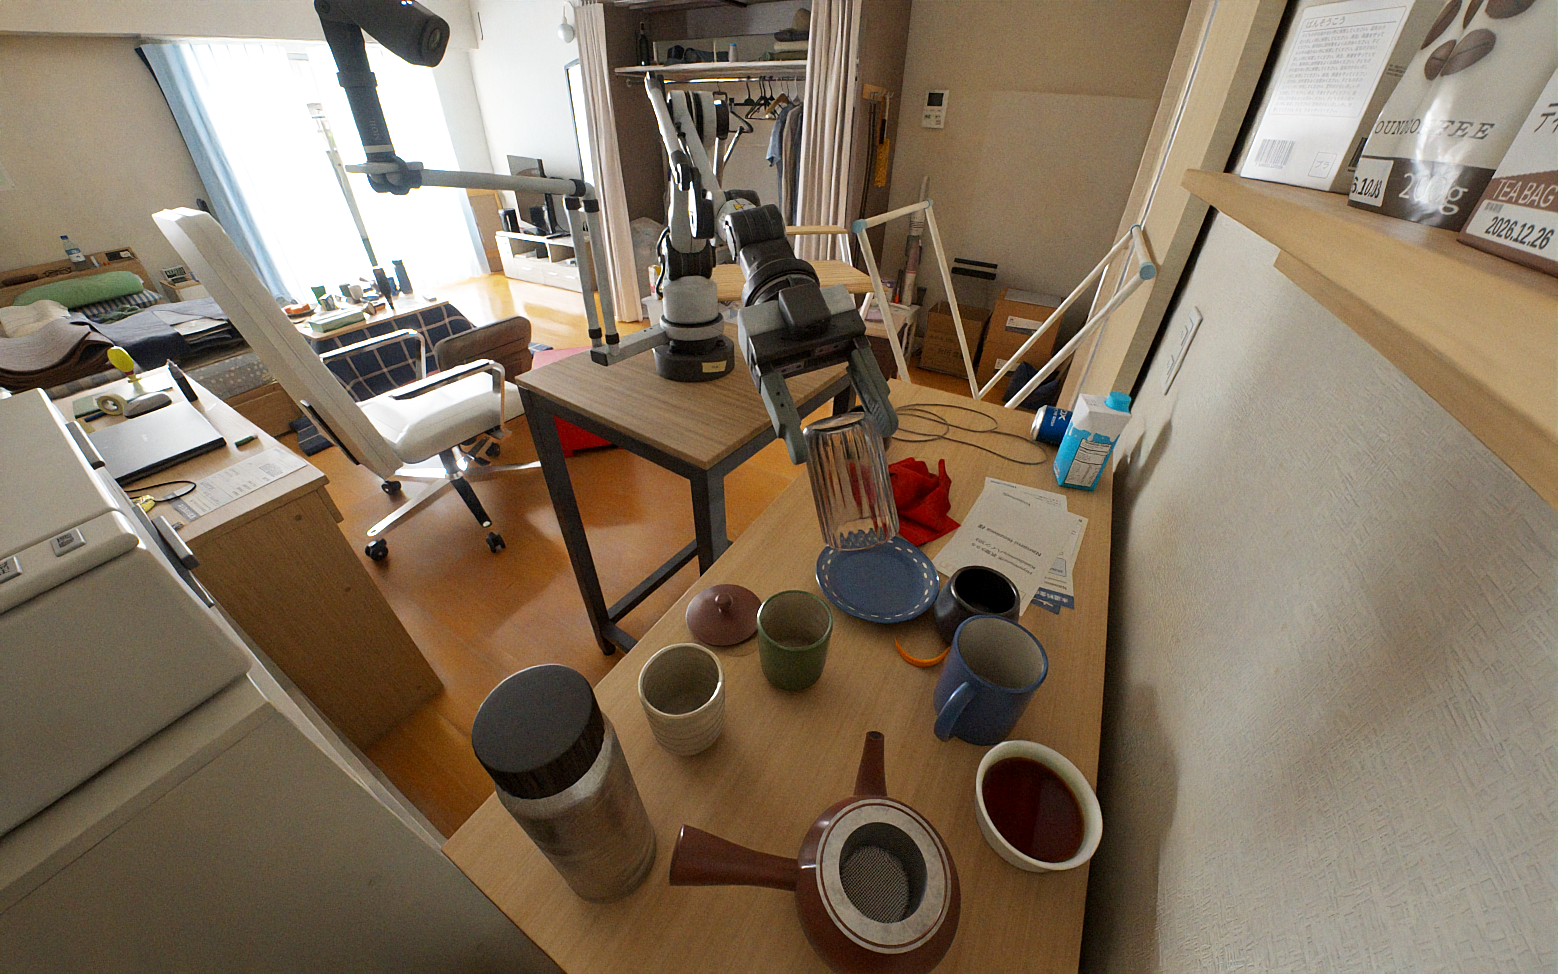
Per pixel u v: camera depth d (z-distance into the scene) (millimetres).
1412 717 176
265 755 342
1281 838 221
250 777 336
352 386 2538
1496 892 124
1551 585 140
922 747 438
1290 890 202
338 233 3688
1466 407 179
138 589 278
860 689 484
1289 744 241
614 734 279
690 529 1918
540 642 1485
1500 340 69
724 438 788
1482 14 127
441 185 522
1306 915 188
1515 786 130
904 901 319
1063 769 372
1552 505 134
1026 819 352
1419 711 174
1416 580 197
